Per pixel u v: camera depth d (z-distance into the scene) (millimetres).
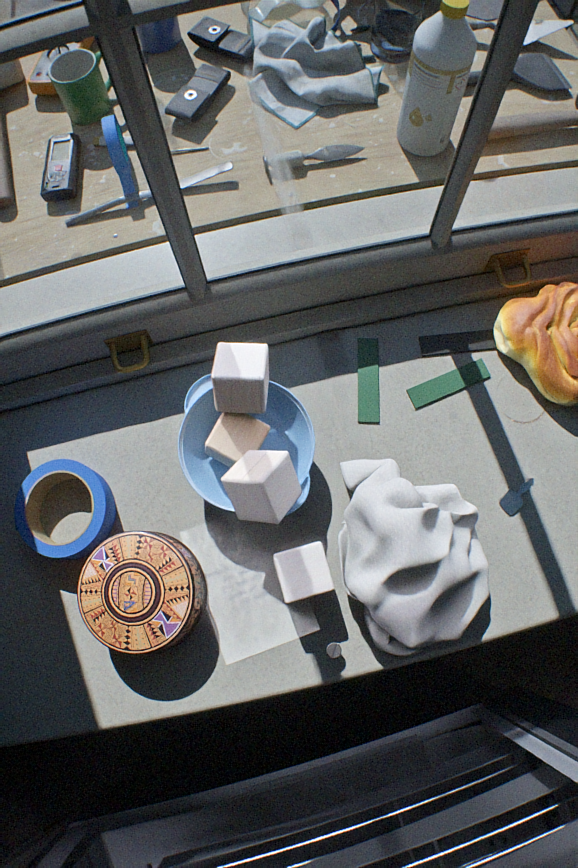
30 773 1337
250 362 539
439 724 826
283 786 823
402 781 737
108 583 552
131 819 808
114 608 546
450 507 587
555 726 619
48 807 1316
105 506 591
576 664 1351
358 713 1034
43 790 1326
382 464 594
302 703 1306
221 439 569
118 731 1357
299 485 552
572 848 429
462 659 1368
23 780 1333
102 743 1351
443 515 551
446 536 544
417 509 532
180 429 587
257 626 594
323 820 686
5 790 1327
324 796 817
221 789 816
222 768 924
